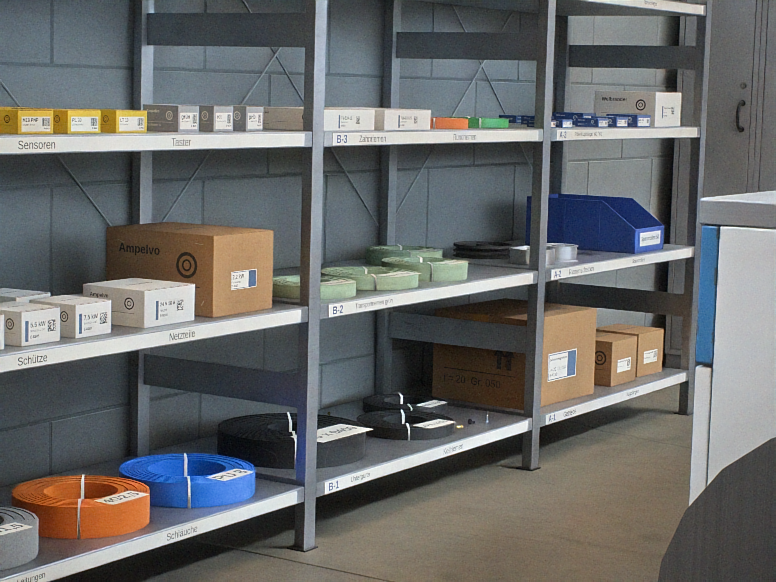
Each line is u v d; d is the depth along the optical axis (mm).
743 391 1965
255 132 3386
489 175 5184
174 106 3245
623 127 4797
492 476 4406
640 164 6065
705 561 1752
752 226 1943
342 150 4526
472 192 5109
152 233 3435
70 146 2955
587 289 5486
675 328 6198
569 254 4680
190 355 4075
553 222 5074
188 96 3987
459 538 3791
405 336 4681
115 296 3239
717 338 1977
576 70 5597
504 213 5282
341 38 4479
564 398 4717
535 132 4340
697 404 2000
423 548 3701
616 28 5814
